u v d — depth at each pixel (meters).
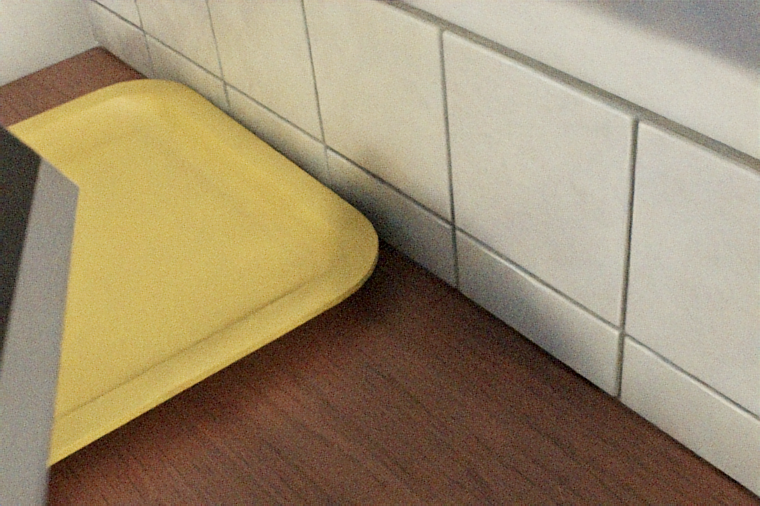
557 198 0.401
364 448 0.427
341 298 0.474
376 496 0.407
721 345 0.364
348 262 0.490
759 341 0.347
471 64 0.405
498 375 0.452
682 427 0.404
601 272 0.400
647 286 0.381
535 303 0.447
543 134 0.389
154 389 0.436
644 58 0.340
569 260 0.413
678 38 0.324
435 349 0.469
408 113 0.458
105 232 0.558
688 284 0.363
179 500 0.415
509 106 0.398
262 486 0.416
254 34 0.541
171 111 0.628
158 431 0.445
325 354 0.473
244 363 0.473
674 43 0.327
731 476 0.394
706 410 0.388
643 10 0.330
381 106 0.473
